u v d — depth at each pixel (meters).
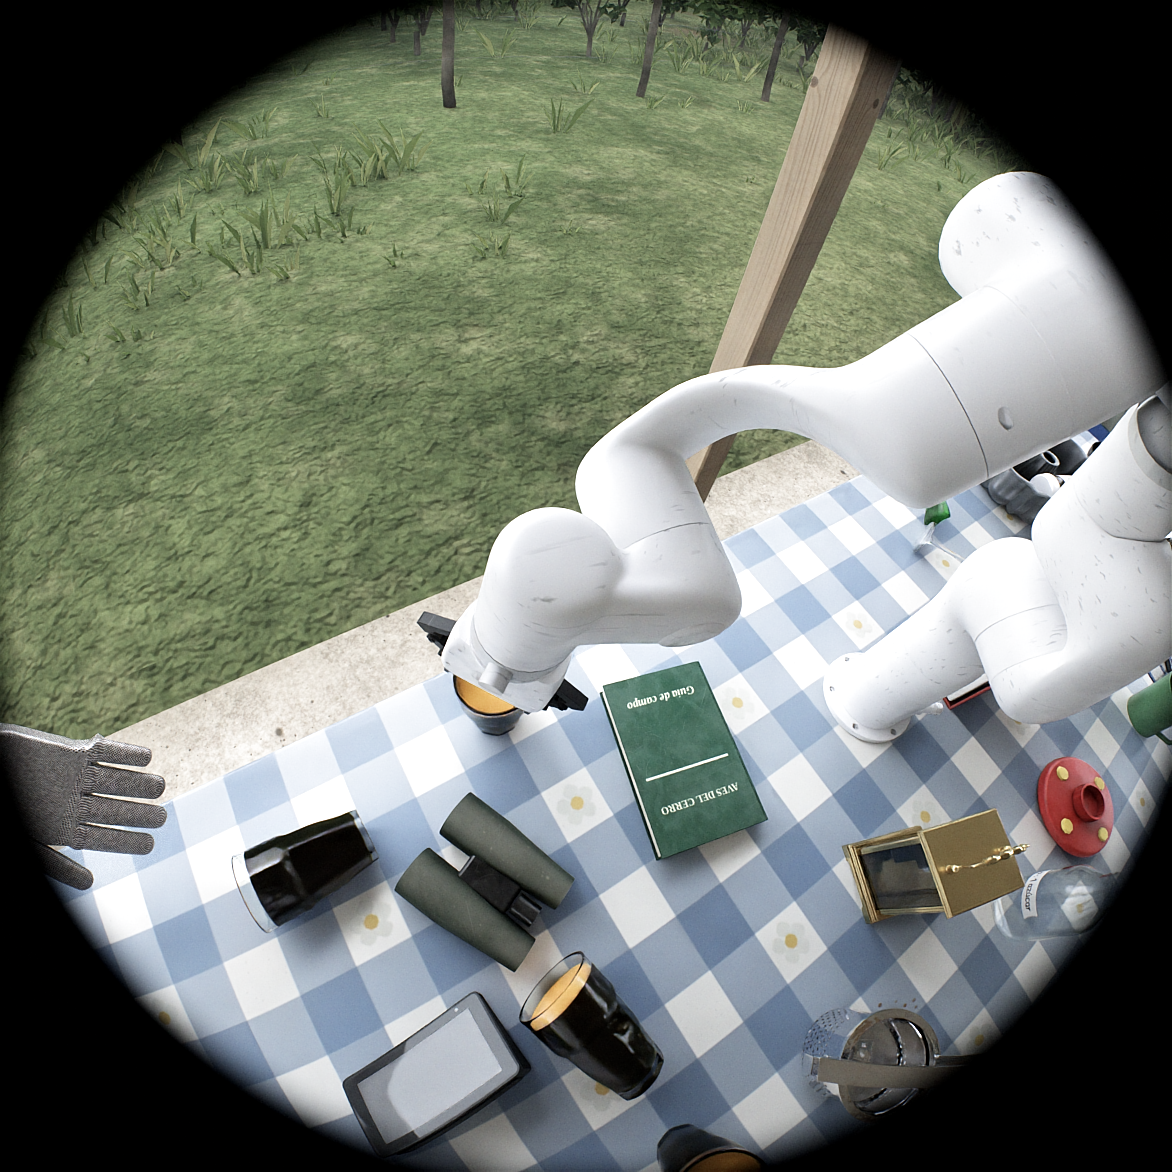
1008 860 0.463
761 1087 0.454
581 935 0.516
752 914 0.544
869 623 0.765
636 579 0.290
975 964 0.530
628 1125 0.427
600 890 0.542
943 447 0.224
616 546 0.314
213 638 1.385
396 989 0.469
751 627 0.736
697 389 0.290
